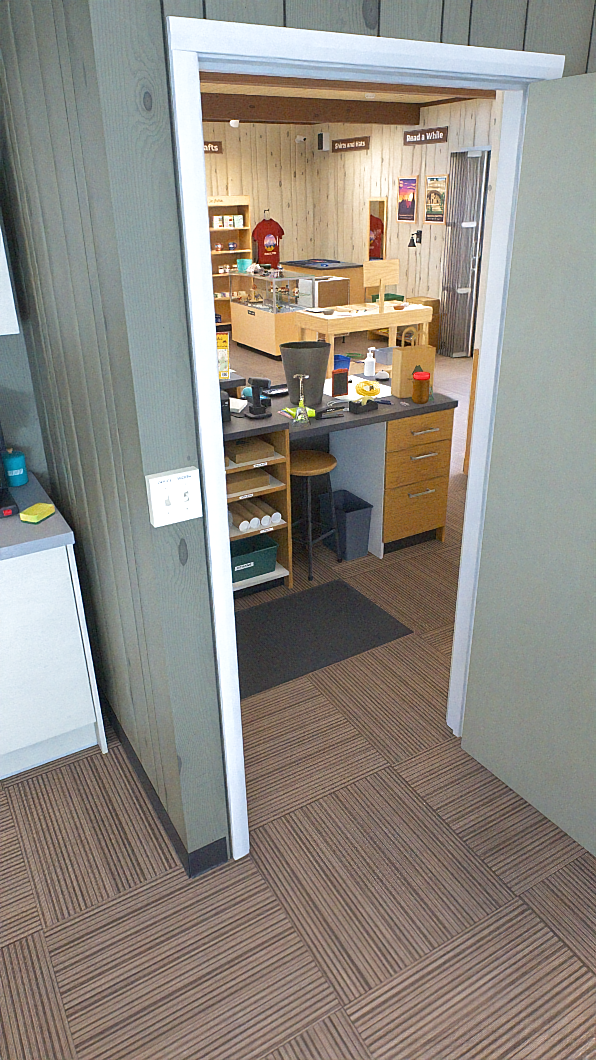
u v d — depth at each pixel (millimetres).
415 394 3684
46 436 2553
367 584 3669
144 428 1533
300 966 1867
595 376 1746
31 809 2360
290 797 2388
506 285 1960
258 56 1367
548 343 1836
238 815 2102
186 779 1965
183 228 1419
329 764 2523
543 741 2212
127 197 1348
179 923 1983
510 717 2312
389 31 1488
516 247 1846
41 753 2530
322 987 1817
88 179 1432
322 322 6465
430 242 8735
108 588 2206
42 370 2331
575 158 1650
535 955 1883
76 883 2103
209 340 1521
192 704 1879
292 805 2357
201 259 1448
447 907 2013
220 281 10437
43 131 1646
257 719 2744
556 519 1955
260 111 7459
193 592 1751
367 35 1468
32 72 1612
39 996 1808
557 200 1715
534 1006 1766
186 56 1299
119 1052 1687
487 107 7525
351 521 3794
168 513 1603
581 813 2151
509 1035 1707
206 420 1584
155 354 1486
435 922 1973
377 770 2493
